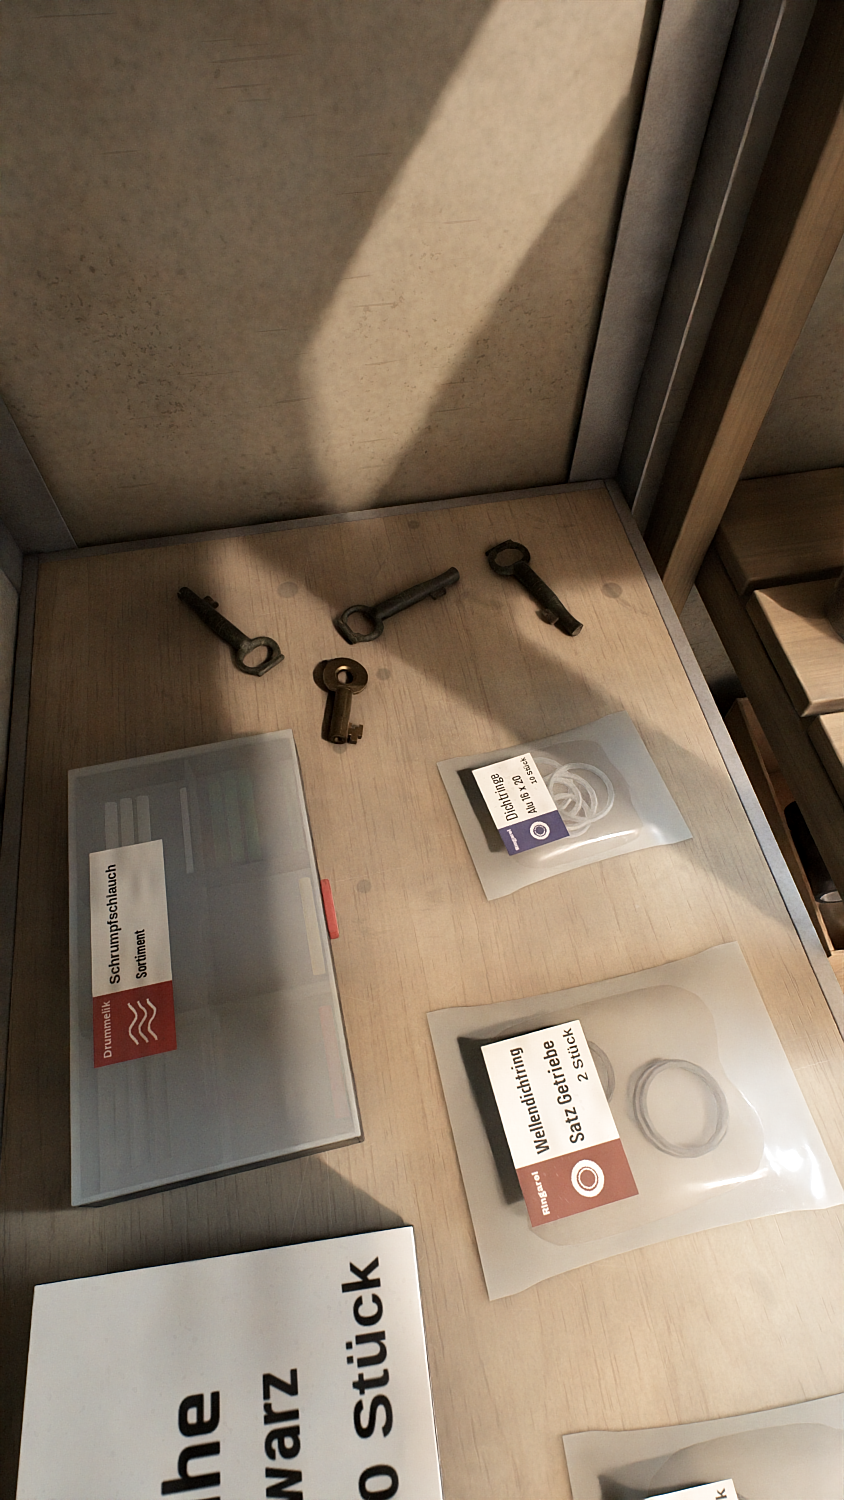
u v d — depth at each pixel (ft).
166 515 1.692
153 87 1.081
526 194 1.285
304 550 1.678
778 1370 1.001
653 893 1.309
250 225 1.248
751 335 1.425
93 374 1.403
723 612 1.874
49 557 1.670
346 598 1.614
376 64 1.106
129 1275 0.861
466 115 1.177
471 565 1.659
